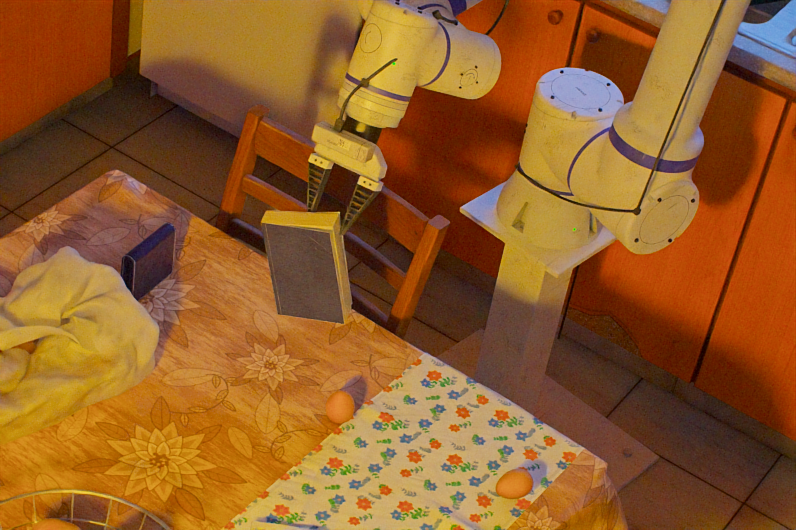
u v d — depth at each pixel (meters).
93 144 4.388
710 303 3.719
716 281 3.682
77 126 4.433
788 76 3.328
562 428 3.841
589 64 3.600
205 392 2.708
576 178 3.136
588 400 3.937
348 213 2.643
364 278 4.145
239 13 4.102
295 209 3.094
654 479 3.782
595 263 3.846
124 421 2.640
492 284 4.138
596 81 3.227
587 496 2.664
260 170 4.398
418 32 2.557
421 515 2.577
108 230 2.960
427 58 2.588
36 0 4.028
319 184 2.654
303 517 2.545
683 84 2.939
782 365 3.690
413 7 2.615
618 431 3.857
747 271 3.624
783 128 3.412
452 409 2.750
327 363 2.791
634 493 3.744
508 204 3.320
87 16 4.222
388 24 2.552
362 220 4.282
